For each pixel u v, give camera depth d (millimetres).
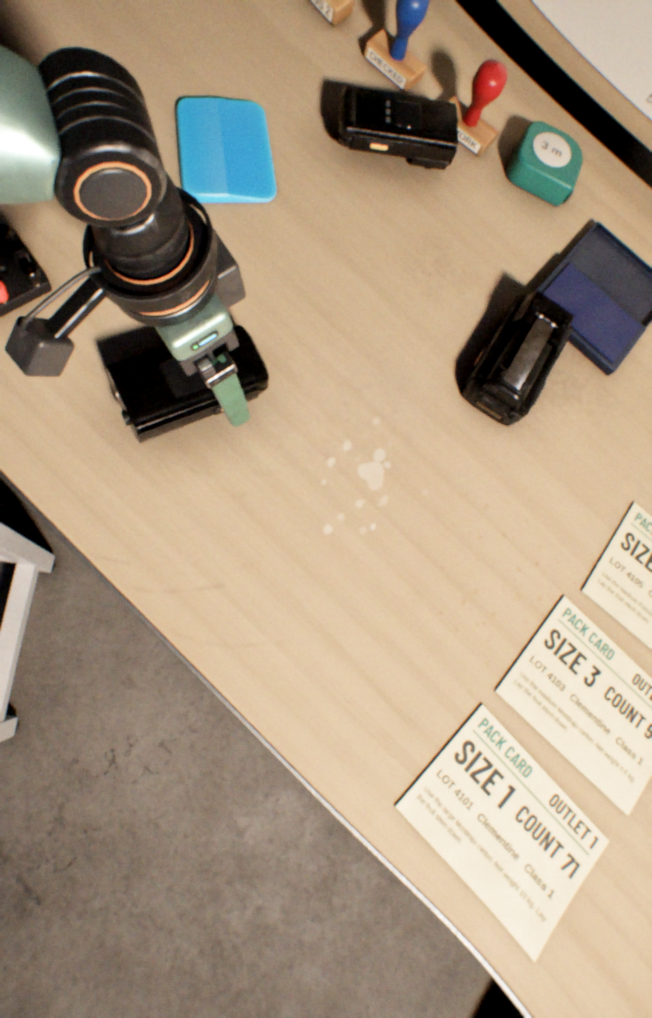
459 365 533
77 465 451
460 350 538
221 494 465
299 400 498
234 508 464
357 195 561
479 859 428
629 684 483
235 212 533
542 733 460
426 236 563
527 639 479
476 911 421
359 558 472
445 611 473
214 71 570
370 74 604
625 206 620
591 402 548
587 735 466
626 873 446
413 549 482
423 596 473
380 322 530
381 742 439
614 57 574
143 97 235
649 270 596
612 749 466
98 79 216
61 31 548
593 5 566
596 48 579
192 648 433
